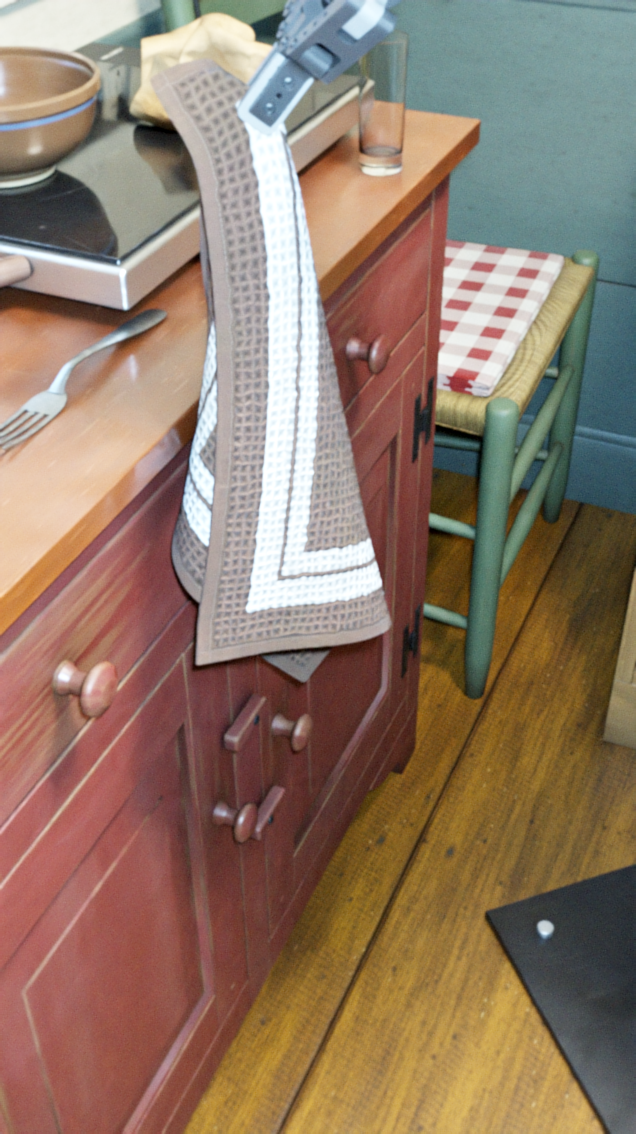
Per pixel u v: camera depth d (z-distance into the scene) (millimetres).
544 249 1866
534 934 1405
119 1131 1016
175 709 891
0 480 690
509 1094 1270
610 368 1932
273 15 1694
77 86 937
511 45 1716
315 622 813
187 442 758
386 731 1479
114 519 739
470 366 1495
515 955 1384
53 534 651
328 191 1015
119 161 947
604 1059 1285
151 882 931
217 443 716
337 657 1224
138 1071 1004
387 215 982
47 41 1261
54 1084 861
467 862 1501
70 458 707
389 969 1386
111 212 870
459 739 1661
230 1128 1243
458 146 1106
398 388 1187
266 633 799
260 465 738
